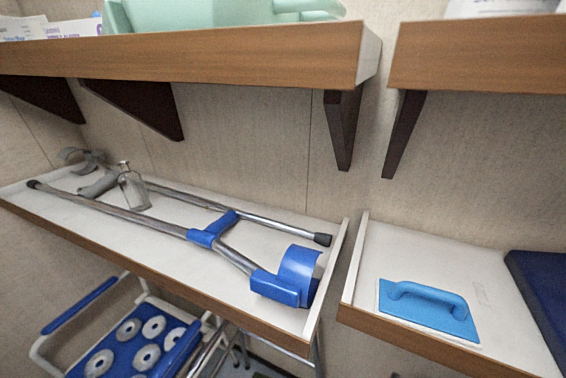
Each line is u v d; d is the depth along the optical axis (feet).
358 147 1.554
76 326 3.387
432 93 1.240
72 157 2.910
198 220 2.002
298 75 0.710
